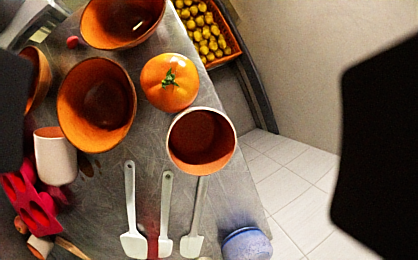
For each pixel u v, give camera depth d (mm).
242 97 1184
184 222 281
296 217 392
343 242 219
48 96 185
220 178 274
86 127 185
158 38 209
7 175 136
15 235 133
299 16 371
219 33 826
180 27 212
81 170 224
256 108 1108
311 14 321
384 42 142
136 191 251
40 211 193
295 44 475
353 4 162
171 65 169
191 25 775
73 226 239
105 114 204
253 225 317
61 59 178
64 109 154
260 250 241
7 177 136
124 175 241
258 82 862
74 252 243
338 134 471
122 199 249
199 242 291
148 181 251
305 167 573
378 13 106
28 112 128
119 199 248
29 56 122
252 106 1143
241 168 278
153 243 280
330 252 222
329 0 224
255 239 265
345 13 208
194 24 778
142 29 187
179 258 303
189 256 297
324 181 448
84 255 252
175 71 168
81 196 232
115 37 180
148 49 210
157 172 251
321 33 336
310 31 372
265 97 879
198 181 262
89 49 189
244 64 899
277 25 496
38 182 204
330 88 425
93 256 263
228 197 286
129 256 261
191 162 218
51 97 187
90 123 192
